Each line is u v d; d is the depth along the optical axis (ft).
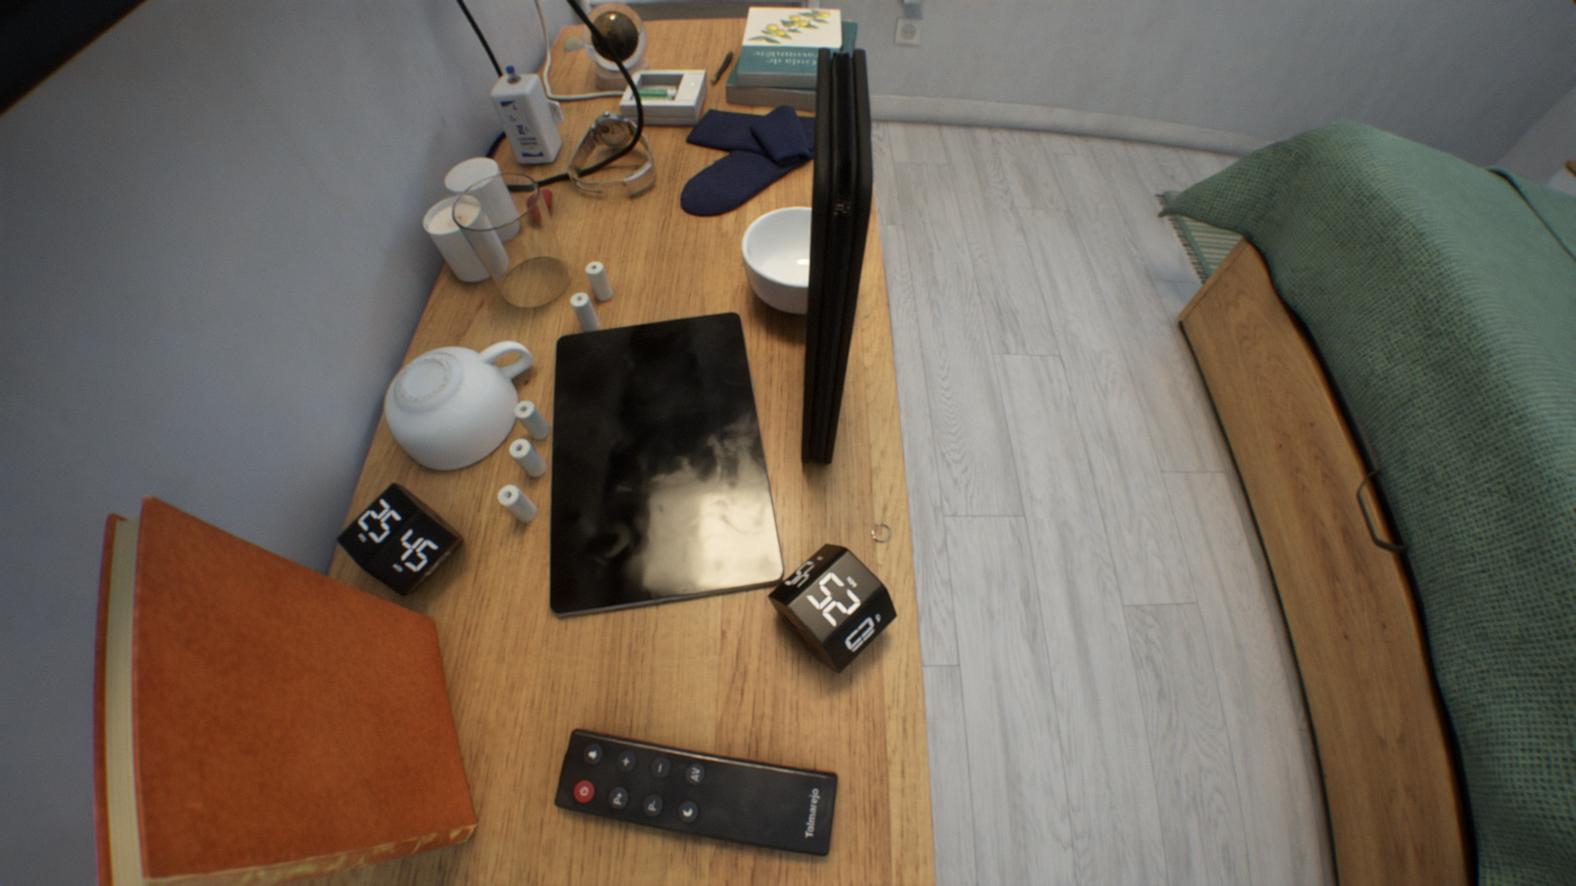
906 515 1.349
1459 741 2.150
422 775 0.937
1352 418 3.178
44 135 0.589
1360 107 5.428
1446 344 2.397
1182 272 5.298
